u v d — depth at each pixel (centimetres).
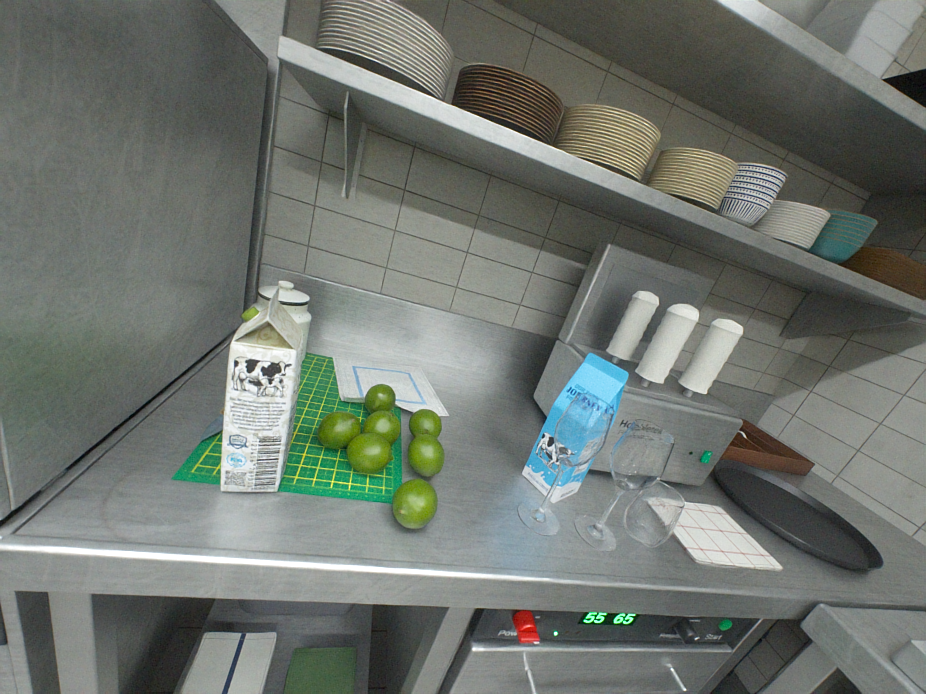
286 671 88.2
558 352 93.4
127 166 41.4
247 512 45.0
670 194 76.1
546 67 84.7
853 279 85.4
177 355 62.5
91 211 37.9
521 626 52.8
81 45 32.7
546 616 56.3
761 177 77.2
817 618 60.0
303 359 83.3
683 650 65.6
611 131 69.4
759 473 101.8
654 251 107.2
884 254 88.4
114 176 39.9
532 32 81.6
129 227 43.9
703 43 69.7
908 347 106.0
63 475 42.5
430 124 63.4
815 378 125.8
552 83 86.2
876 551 79.7
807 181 106.1
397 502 48.4
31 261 32.6
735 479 95.4
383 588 43.2
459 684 58.0
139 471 45.7
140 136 42.3
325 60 54.2
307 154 84.0
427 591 44.7
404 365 99.2
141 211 45.4
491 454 72.7
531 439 83.1
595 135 70.5
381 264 96.3
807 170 104.8
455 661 59.5
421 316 101.3
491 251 99.6
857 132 81.9
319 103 77.9
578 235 101.6
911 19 93.2
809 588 64.5
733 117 93.1
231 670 80.5
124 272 44.9
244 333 39.0
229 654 82.9
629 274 86.4
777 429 133.5
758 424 140.0
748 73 74.1
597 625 59.6
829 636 58.2
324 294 94.8
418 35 58.0
